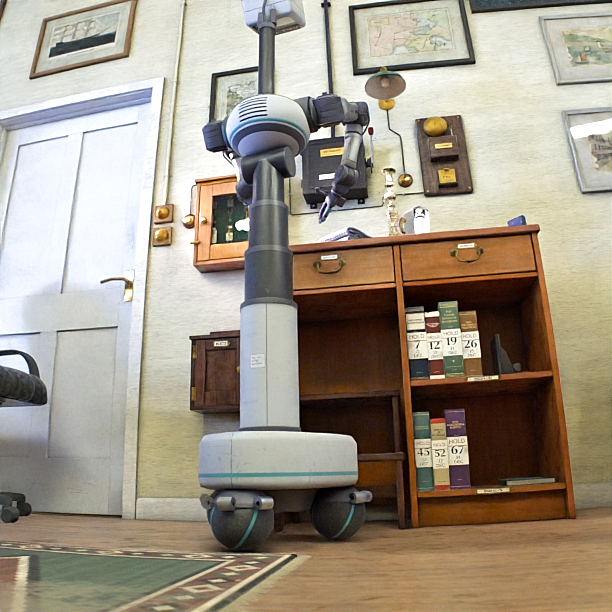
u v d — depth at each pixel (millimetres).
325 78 2553
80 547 1148
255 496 1168
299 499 1279
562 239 2125
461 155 2286
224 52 2716
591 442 1889
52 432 2376
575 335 2009
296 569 923
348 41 2597
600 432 1893
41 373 2457
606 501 1805
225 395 2053
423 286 1809
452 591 690
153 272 2410
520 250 1767
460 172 2264
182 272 2383
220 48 2730
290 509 1270
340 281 1848
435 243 1827
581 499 1824
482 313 2070
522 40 2430
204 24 2804
